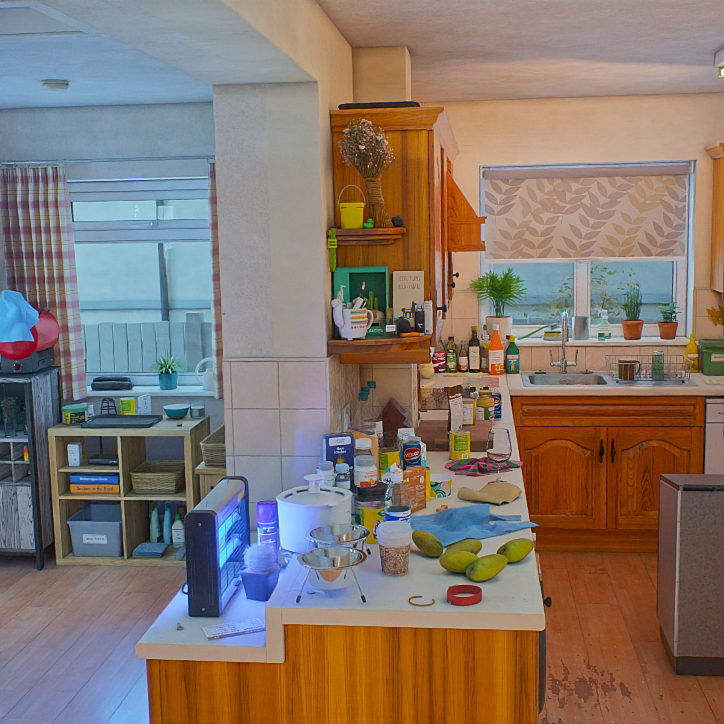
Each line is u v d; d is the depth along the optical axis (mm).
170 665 2460
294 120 3092
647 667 4082
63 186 5556
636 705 3770
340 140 3196
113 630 4566
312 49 2955
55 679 4087
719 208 5496
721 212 5451
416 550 2772
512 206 5891
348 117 3285
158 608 4815
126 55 3928
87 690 3984
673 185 5771
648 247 5839
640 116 5644
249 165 3128
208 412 5764
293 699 2436
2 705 3875
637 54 4172
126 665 4202
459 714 2393
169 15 2038
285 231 3144
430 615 2346
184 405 5631
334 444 3178
